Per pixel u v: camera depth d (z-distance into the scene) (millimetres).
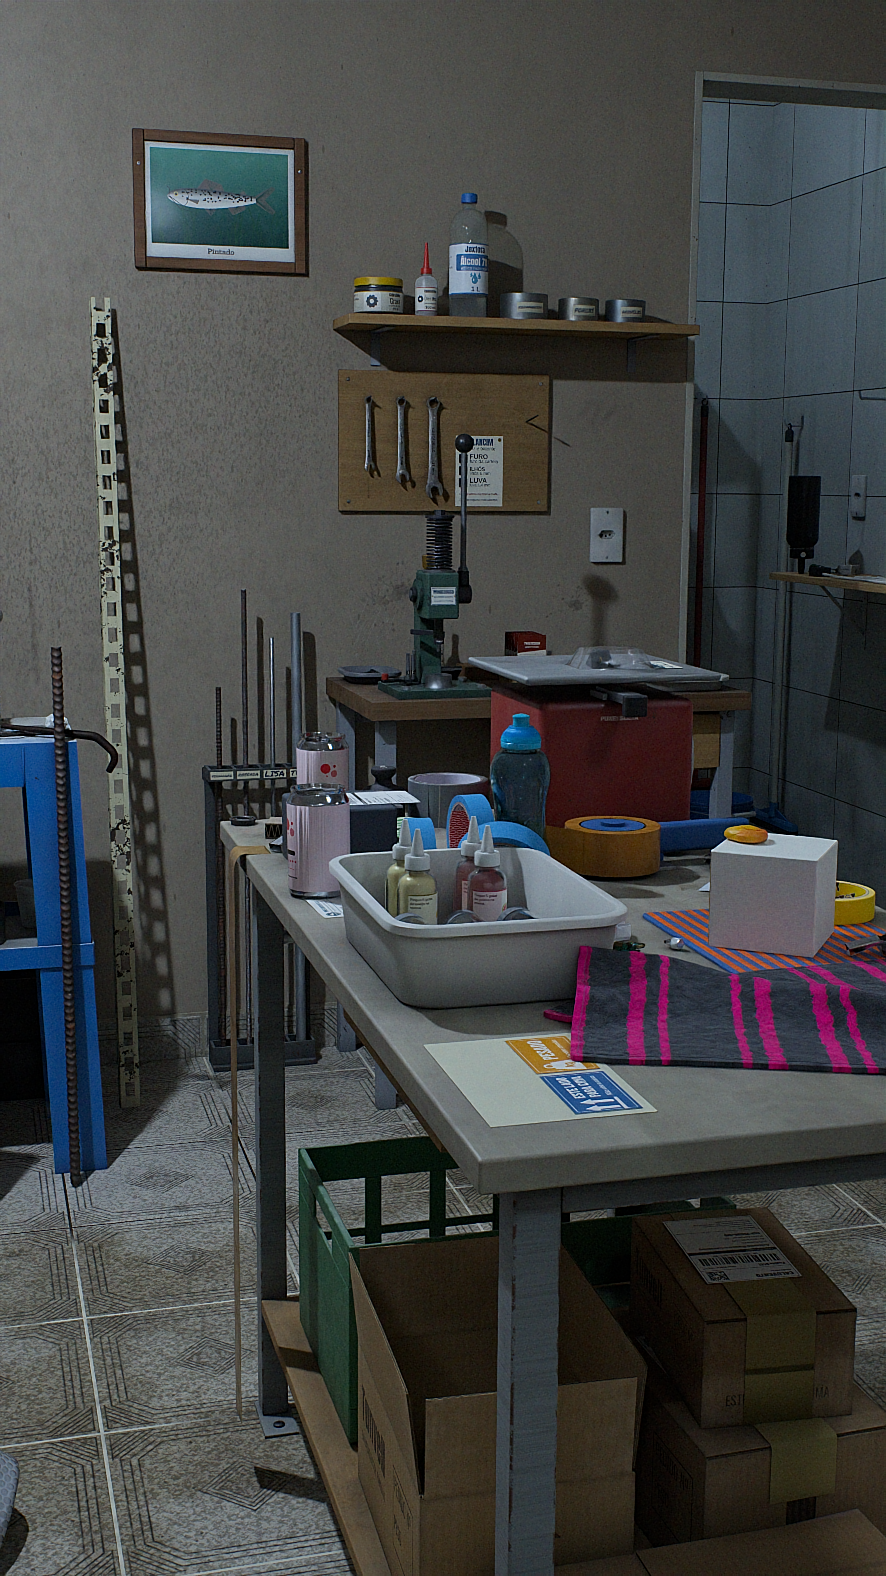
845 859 5216
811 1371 1697
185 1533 2075
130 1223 2938
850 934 1696
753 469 5662
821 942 1643
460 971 1446
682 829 2018
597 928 1471
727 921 1637
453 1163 2244
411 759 3811
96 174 3438
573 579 3842
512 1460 1215
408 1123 3408
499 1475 1241
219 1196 3051
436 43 3572
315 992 3840
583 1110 1220
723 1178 1222
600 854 1919
